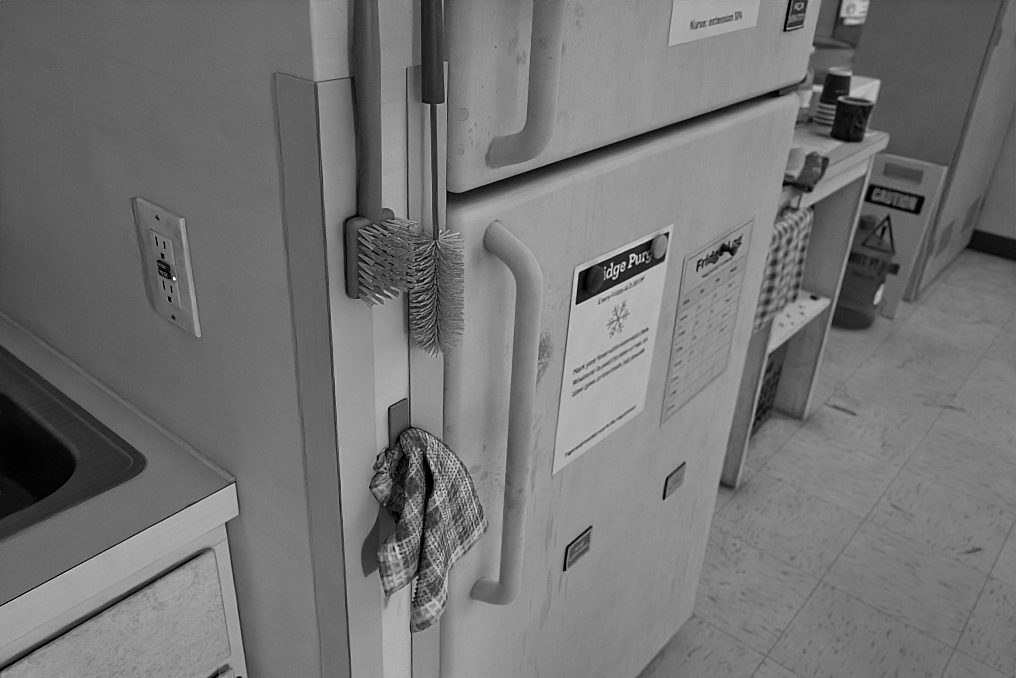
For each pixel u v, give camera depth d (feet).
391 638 2.788
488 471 3.060
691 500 4.965
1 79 2.817
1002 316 11.126
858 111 6.829
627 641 4.949
